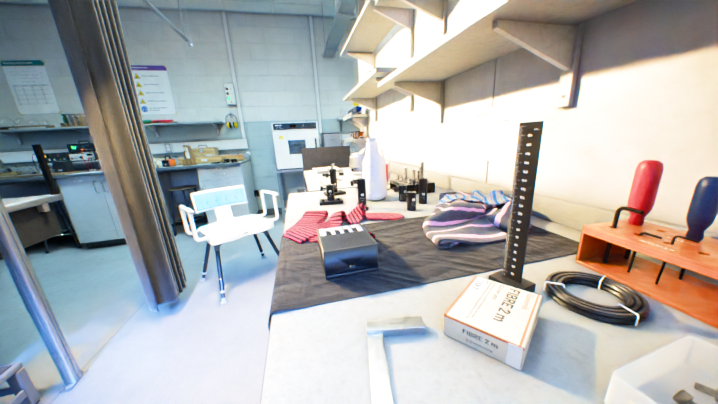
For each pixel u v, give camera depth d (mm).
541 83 562
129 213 1433
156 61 3209
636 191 340
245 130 3667
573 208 504
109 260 2648
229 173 3109
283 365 229
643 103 399
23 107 2997
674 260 267
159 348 1435
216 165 3023
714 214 279
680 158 366
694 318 255
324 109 3859
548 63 541
